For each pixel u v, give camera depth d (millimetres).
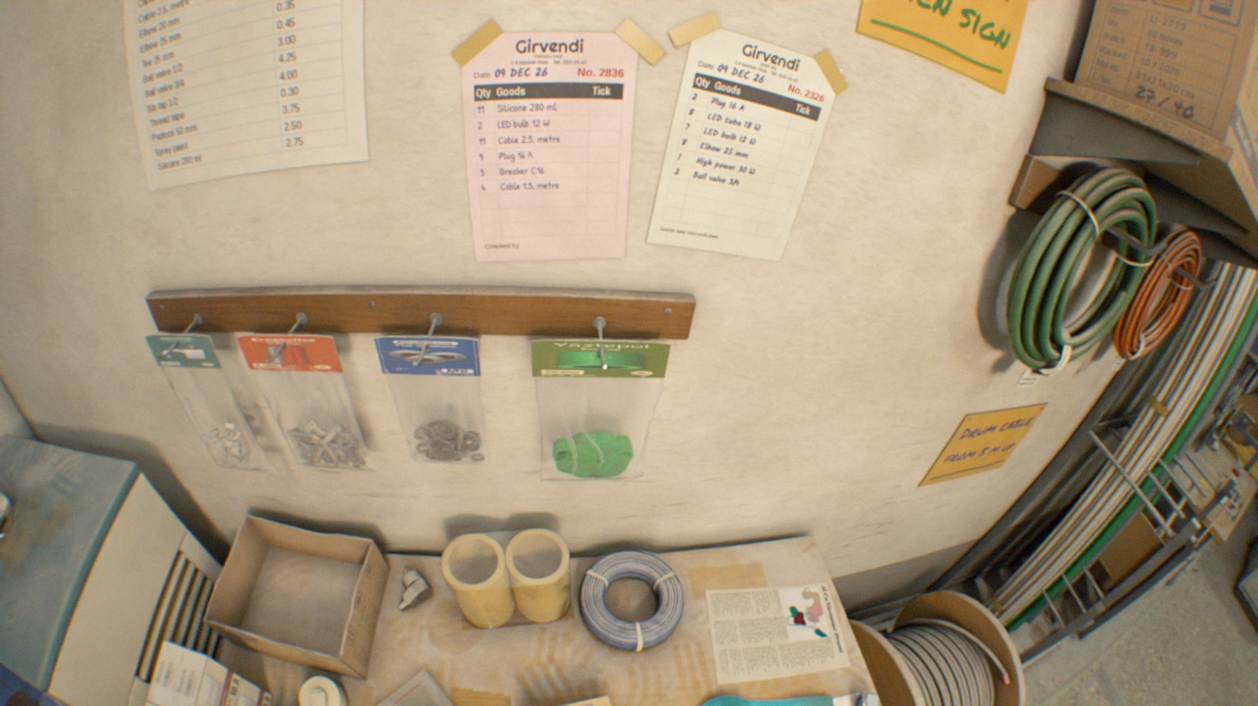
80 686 152
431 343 393
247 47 233
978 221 497
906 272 527
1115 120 313
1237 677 954
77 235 239
